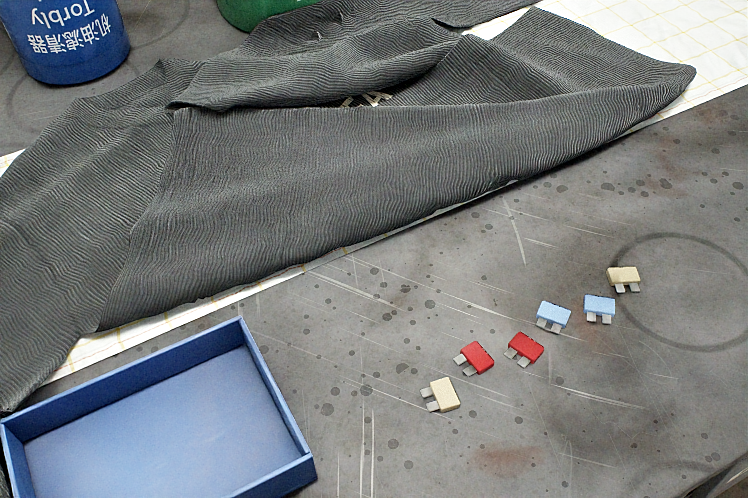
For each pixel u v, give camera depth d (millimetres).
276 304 460
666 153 538
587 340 437
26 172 533
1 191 522
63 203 511
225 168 524
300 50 624
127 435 401
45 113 585
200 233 469
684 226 492
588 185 519
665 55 612
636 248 481
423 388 419
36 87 606
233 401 413
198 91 569
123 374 401
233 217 478
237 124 548
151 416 408
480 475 386
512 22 648
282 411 388
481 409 410
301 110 555
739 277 464
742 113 564
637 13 652
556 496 378
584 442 396
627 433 399
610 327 443
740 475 851
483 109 546
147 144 551
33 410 385
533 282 466
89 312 454
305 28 627
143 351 440
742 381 417
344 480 386
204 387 419
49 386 426
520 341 432
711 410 406
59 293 464
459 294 461
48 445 398
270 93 546
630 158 535
